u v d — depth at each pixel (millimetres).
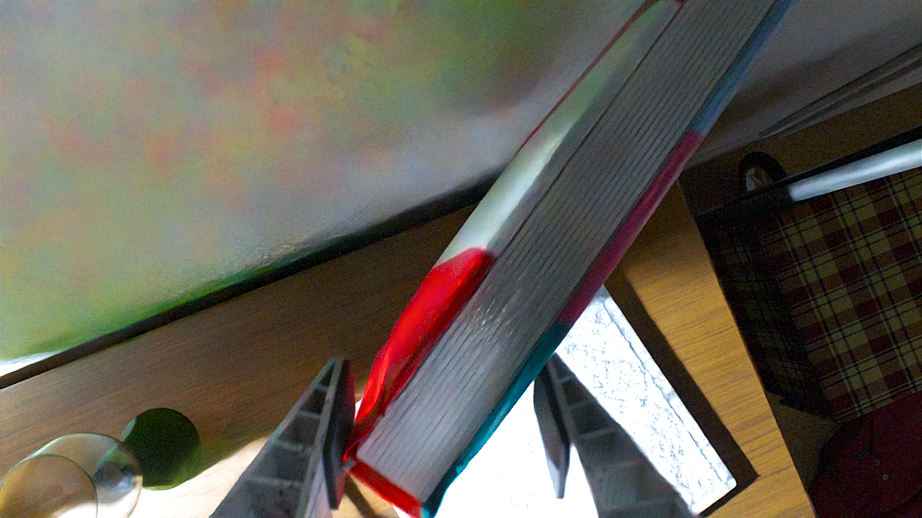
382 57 208
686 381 517
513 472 505
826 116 1151
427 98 266
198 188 264
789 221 578
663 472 508
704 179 1262
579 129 133
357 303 515
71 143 182
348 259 518
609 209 136
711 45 142
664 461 508
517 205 131
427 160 377
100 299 398
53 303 360
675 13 138
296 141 255
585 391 131
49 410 505
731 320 521
